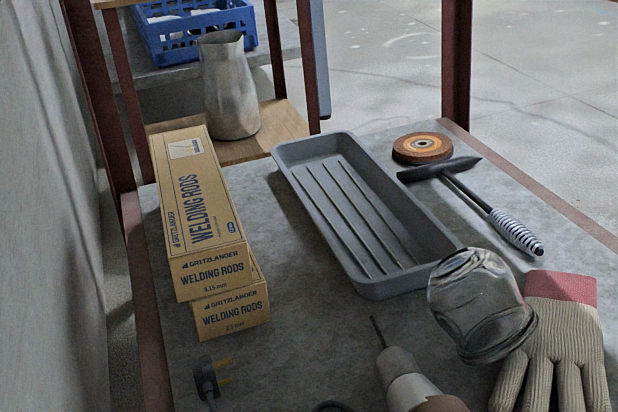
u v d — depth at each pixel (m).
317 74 1.827
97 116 1.096
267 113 1.602
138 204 1.115
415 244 0.910
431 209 0.993
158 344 0.802
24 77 0.911
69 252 0.937
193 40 1.824
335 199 1.042
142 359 0.782
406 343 0.750
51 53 1.331
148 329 0.828
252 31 1.780
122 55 1.248
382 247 0.912
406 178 1.061
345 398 0.690
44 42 1.257
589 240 0.885
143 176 1.354
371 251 0.899
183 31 1.725
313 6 1.748
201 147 0.986
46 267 0.743
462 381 0.694
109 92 1.086
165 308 0.854
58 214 0.916
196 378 0.696
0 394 0.476
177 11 2.108
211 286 0.763
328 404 0.680
